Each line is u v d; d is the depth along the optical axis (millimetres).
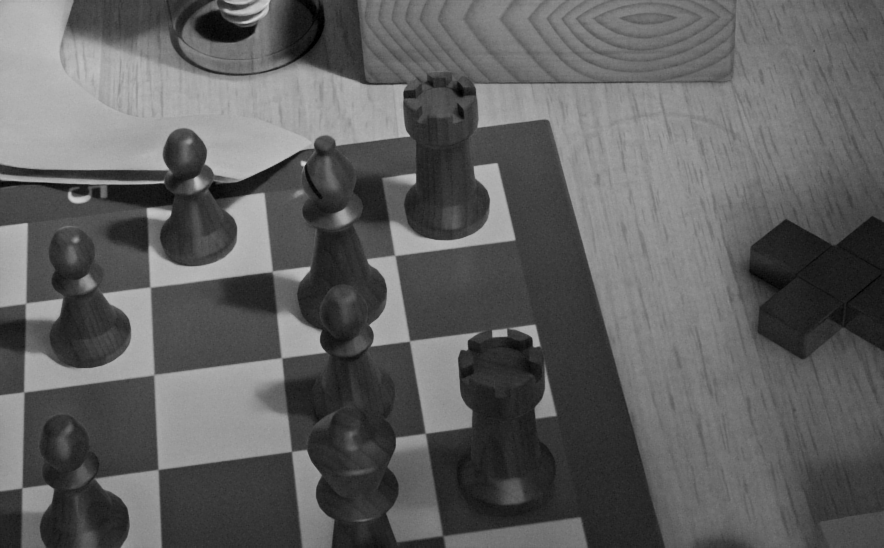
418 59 774
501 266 689
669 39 761
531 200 712
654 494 631
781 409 653
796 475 633
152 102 784
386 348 664
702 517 623
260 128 738
